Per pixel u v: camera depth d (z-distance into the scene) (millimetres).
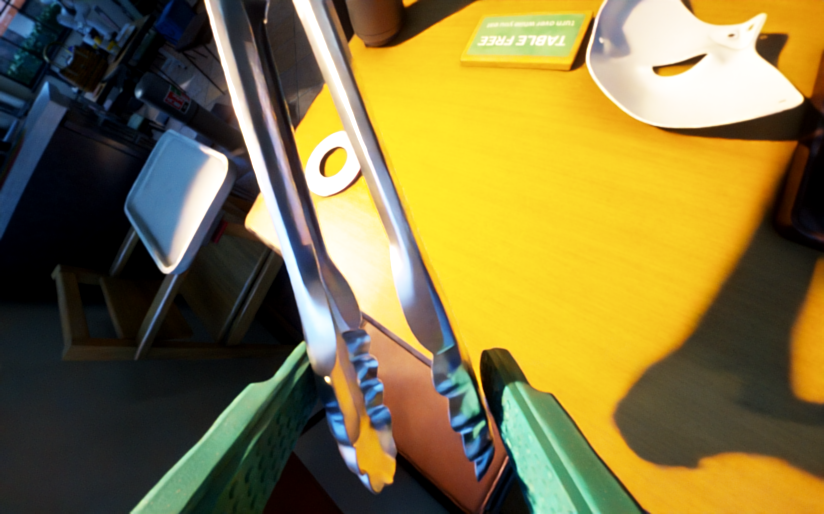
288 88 1766
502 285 212
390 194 64
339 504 535
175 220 484
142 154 631
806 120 153
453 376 67
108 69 1403
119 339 434
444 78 293
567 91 231
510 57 252
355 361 105
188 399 579
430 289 68
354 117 60
